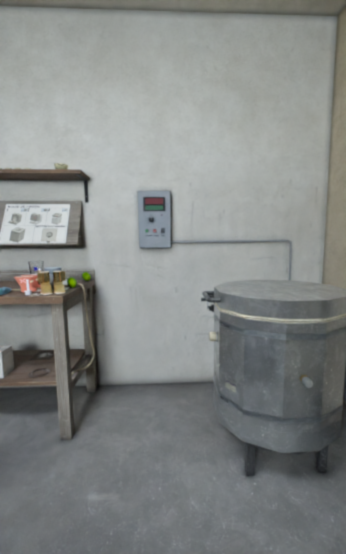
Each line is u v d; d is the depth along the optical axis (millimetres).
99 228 2026
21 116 1907
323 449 1323
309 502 1186
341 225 1911
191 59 1915
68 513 1145
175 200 2027
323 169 2052
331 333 1149
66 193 1984
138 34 1879
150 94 1930
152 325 2136
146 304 2113
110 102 1923
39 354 1996
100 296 2088
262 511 1148
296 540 1035
